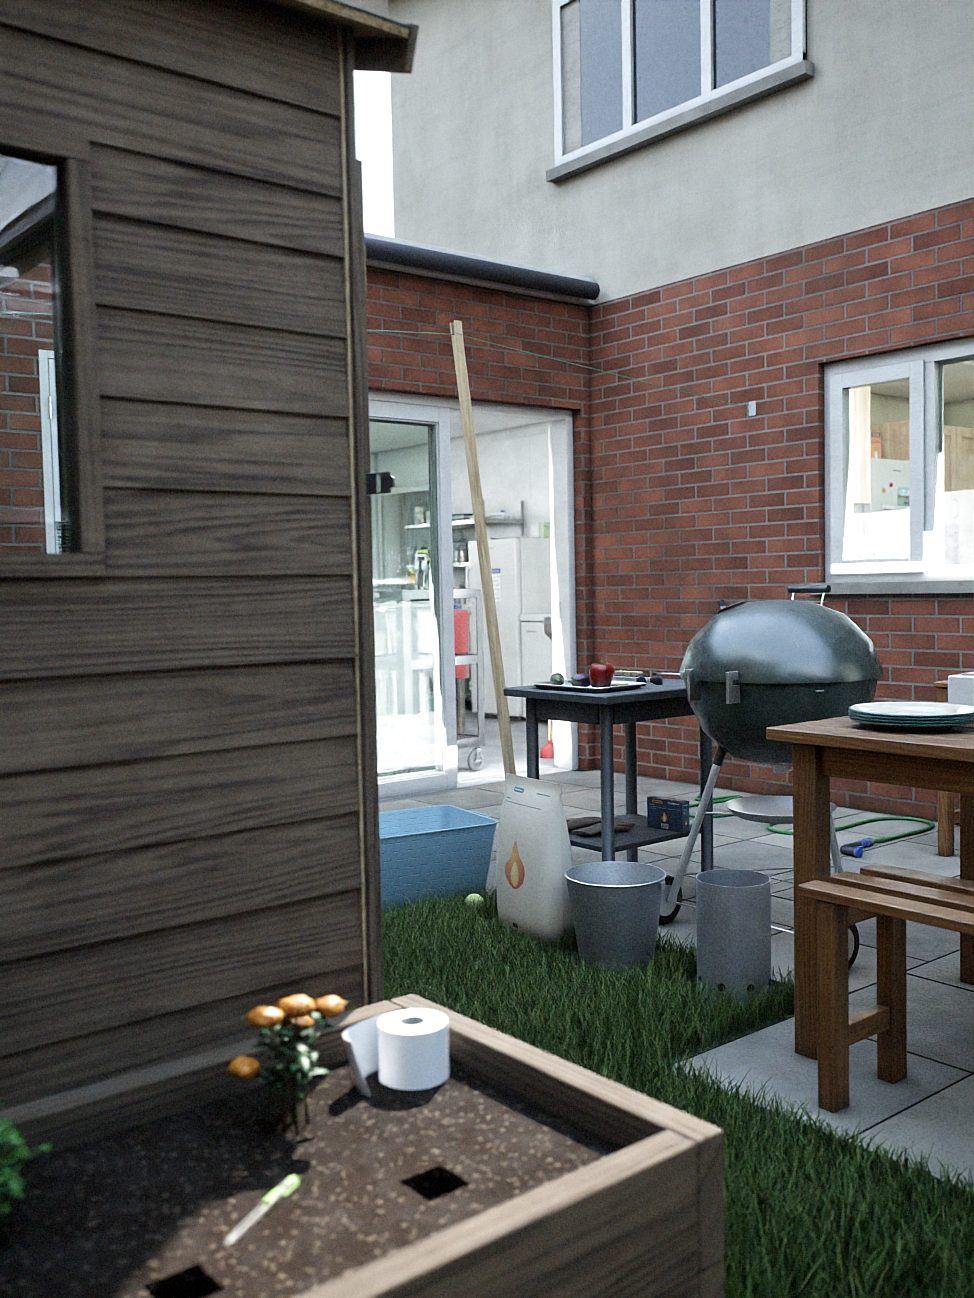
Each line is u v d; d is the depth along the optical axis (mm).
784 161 5616
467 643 8122
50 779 1516
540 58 6890
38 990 1513
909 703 2709
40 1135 1410
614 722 3782
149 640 1590
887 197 5208
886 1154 2130
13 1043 1492
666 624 6337
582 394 6673
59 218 1530
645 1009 2895
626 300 6451
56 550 4836
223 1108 1528
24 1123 1398
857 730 2566
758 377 5792
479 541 4589
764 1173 2047
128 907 1582
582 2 6588
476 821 4189
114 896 1570
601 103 6511
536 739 4035
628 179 6398
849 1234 1876
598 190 6577
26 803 1496
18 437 4729
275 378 1701
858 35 5282
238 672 1680
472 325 6163
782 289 5659
